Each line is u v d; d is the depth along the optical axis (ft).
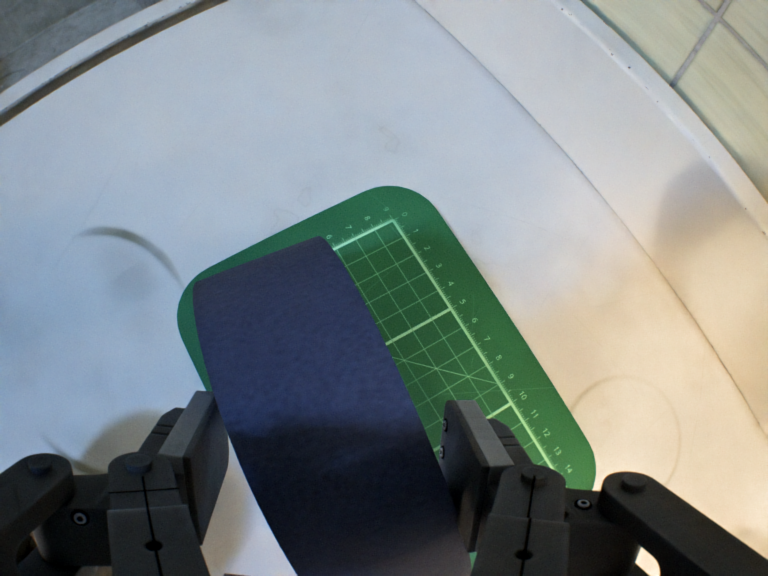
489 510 0.315
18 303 0.772
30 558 0.247
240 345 0.388
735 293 0.704
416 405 0.749
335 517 0.349
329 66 0.971
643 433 0.757
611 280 0.846
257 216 0.850
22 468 0.249
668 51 0.656
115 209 0.843
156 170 0.873
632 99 0.707
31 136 0.892
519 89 0.934
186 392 0.745
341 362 0.378
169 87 0.940
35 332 0.757
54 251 0.809
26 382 0.726
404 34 1.013
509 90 0.962
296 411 0.362
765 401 0.726
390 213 0.852
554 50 0.792
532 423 0.747
